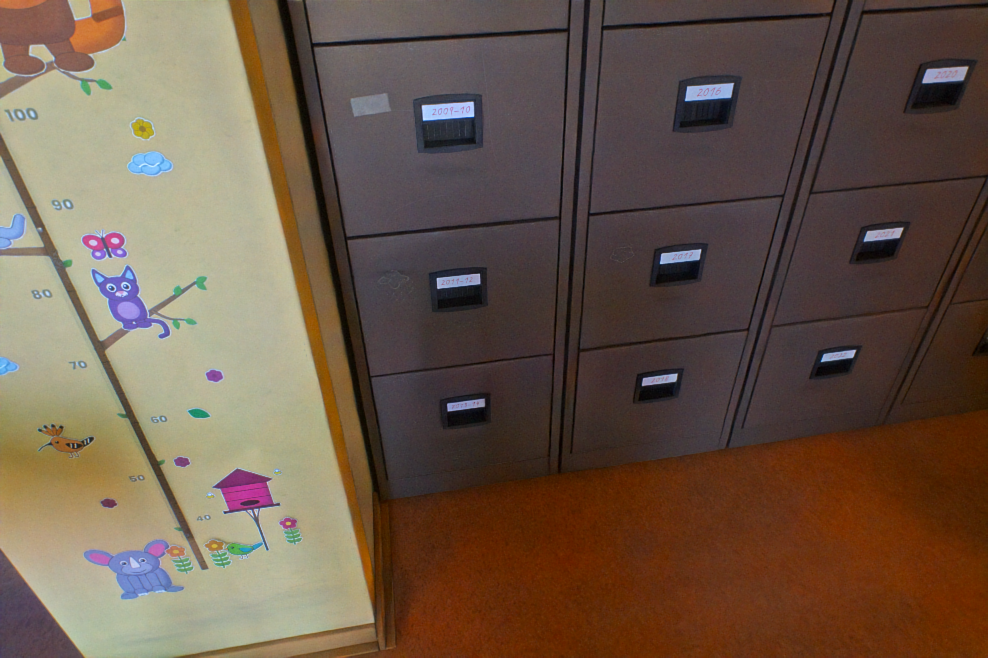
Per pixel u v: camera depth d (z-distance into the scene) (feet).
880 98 3.609
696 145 3.588
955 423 5.388
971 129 3.832
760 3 3.206
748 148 3.655
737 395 4.847
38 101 1.972
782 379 4.821
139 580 3.316
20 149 2.042
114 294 2.378
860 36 3.380
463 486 4.915
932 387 5.197
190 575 3.369
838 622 4.020
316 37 2.945
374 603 4.001
